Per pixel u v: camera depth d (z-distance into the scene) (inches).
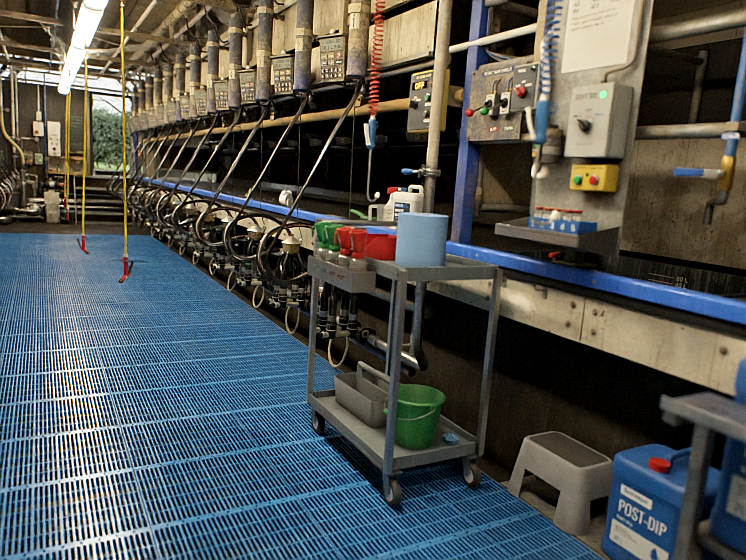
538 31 86.74
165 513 79.23
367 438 91.61
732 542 50.09
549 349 97.36
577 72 79.60
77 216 438.89
